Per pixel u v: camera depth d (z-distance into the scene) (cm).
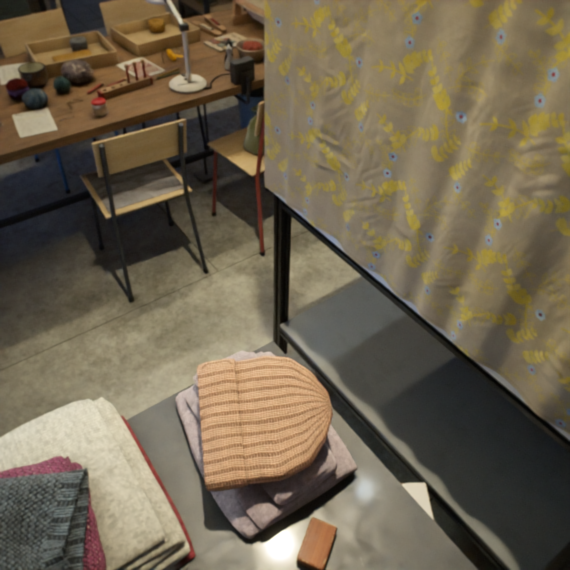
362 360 207.8
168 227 298.9
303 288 267.7
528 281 106.3
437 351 211.5
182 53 281.6
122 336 244.1
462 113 103.0
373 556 84.7
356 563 83.9
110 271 273.5
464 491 172.1
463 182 108.7
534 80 88.7
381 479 93.6
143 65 249.2
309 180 154.9
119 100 244.0
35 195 317.1
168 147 223.1
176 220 303.3
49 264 276.2
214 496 89.1
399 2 103.6
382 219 135.6
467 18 93.4
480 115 99.4
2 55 409.8
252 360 91.4
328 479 89.2
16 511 72.6
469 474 176.1
